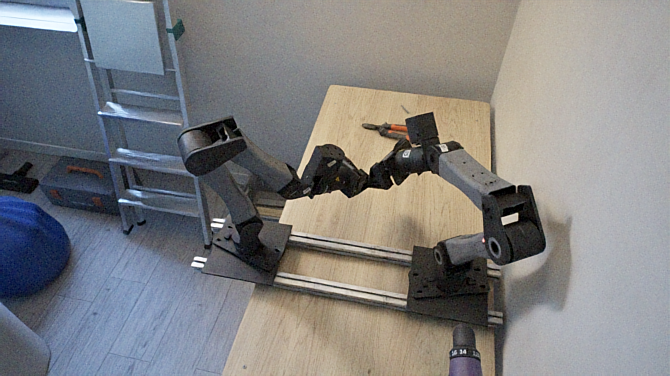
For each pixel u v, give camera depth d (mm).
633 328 506
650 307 479
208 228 2096
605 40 707
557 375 699
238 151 884
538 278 858
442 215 1285
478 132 1519
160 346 1856
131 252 2167
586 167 707
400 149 1090
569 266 716
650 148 527
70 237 2232
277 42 1744
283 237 1198
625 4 653
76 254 2164
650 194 512
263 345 1039
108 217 2313
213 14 1711
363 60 1723
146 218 2305
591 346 600
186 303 1983
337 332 1058
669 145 489
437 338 1044
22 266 1849
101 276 2081
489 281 1142
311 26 1661
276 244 1183
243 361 1015
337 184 1121
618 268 559
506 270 1108
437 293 1070
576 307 666
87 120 2341
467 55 1616
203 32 1781
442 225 1261
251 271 1129
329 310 1095
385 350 1027
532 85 1125
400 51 1661
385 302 1076
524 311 914
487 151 1457
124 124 2302
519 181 1111
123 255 2156
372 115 1587
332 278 1154
